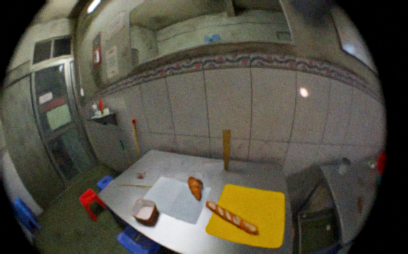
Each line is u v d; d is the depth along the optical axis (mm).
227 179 579
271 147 606
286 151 571
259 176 549
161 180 629
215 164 708
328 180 328
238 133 661
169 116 804
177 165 745
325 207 507
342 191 207
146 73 730
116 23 619
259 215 350
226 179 580
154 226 370
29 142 569
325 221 399
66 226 570
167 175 665
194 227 363
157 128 895
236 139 680
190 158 801
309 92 393
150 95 796
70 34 827
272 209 353
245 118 610
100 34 728
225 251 253
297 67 375
